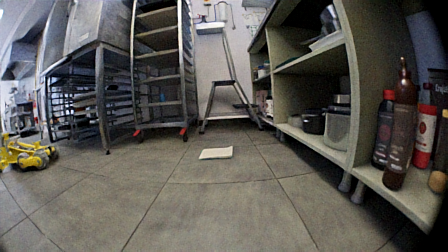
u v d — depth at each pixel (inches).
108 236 10.57
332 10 14.12
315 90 38.20
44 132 88.94
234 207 16.30
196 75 70.44
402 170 4.77
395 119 6.02
